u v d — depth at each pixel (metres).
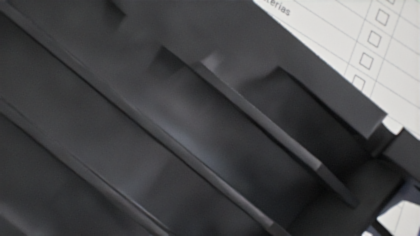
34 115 0.103
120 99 0.102
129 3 0.102
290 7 0.557
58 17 0.103
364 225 0.111
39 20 0.103
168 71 0.103
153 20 0.102
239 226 0.111
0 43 0.104
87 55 0.103
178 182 0.106
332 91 0.104
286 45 0.103
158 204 0.106
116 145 0.104
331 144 0.110
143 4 0.102
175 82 0.104
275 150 0.109
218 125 0.106
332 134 0.109
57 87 0.103
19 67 0.103
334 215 0.113
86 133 0.103
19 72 0.103
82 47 0.103
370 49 0.578
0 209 0.102
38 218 0.103
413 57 0.592
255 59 0.103
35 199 0.103
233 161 0.108
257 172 0.109
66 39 0.103
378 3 0.587
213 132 0.106
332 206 0.114
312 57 0.104
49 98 0.103
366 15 0.581
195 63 0.103
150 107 0.104
